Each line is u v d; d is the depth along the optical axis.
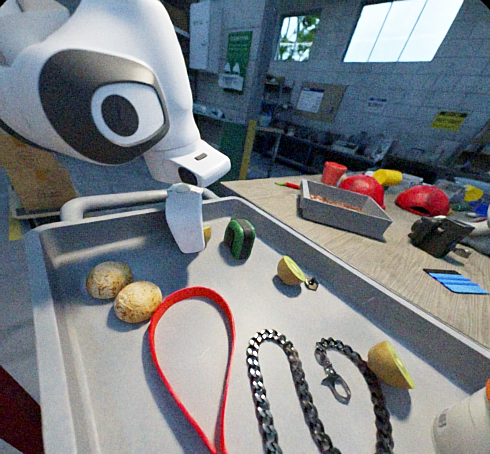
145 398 0.206
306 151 5.203
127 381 0.214
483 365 0.272
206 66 2.073
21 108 0.174
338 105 4.388
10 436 0.264
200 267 0.377
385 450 0.208
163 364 0.233
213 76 2.247
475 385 0.283
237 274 0.381
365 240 0.575
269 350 0.271
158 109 0.210
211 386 0.224
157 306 0.275
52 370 0.166
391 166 3.910
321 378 0.255
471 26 2.972
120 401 0.201
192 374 0.230
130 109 0.187
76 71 0.157
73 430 0.143
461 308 0.403
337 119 4.483
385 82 3.766
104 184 2.319
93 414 0.190
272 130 2.310
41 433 0.296
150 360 0.234
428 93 3.418
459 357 0.287
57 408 0.149
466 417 0.202
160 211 0.412
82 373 0.213
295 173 4.676
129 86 0.180
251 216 0.521
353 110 4.224
